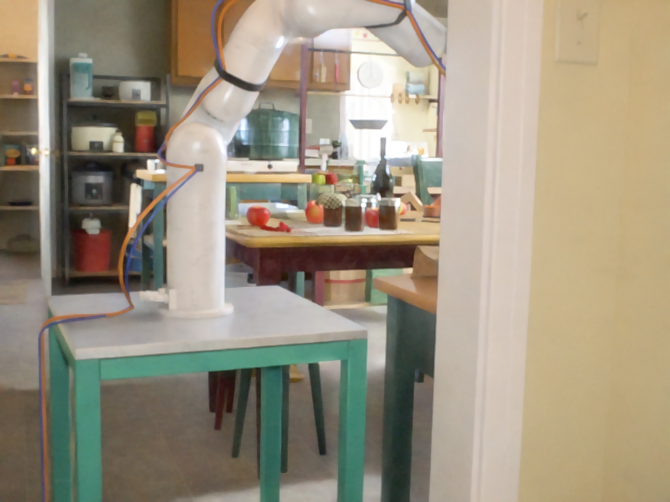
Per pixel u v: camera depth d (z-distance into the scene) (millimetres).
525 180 1096
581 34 1113
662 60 1093
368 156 8283
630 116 1154
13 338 4366
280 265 2528
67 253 5913
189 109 1389
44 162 5367
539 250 1136
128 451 2821
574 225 1151
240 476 2635
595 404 1201
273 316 1403
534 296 1142
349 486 1346
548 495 1192
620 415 1186
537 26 1075
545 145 1120
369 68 4940
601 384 1201
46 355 4042
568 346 1172
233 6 6226
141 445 2881
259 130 4596
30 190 7884
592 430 1205
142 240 4817
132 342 1198
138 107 6355
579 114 1133
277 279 2529
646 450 1137
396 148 10693
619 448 1189
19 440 2891
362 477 1354
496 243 1096
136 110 6388
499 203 1091
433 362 1471
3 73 7678
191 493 2497
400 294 1514
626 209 1166
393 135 10904
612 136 1156
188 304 1380
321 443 2822
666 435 1100
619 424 1188
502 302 1110
